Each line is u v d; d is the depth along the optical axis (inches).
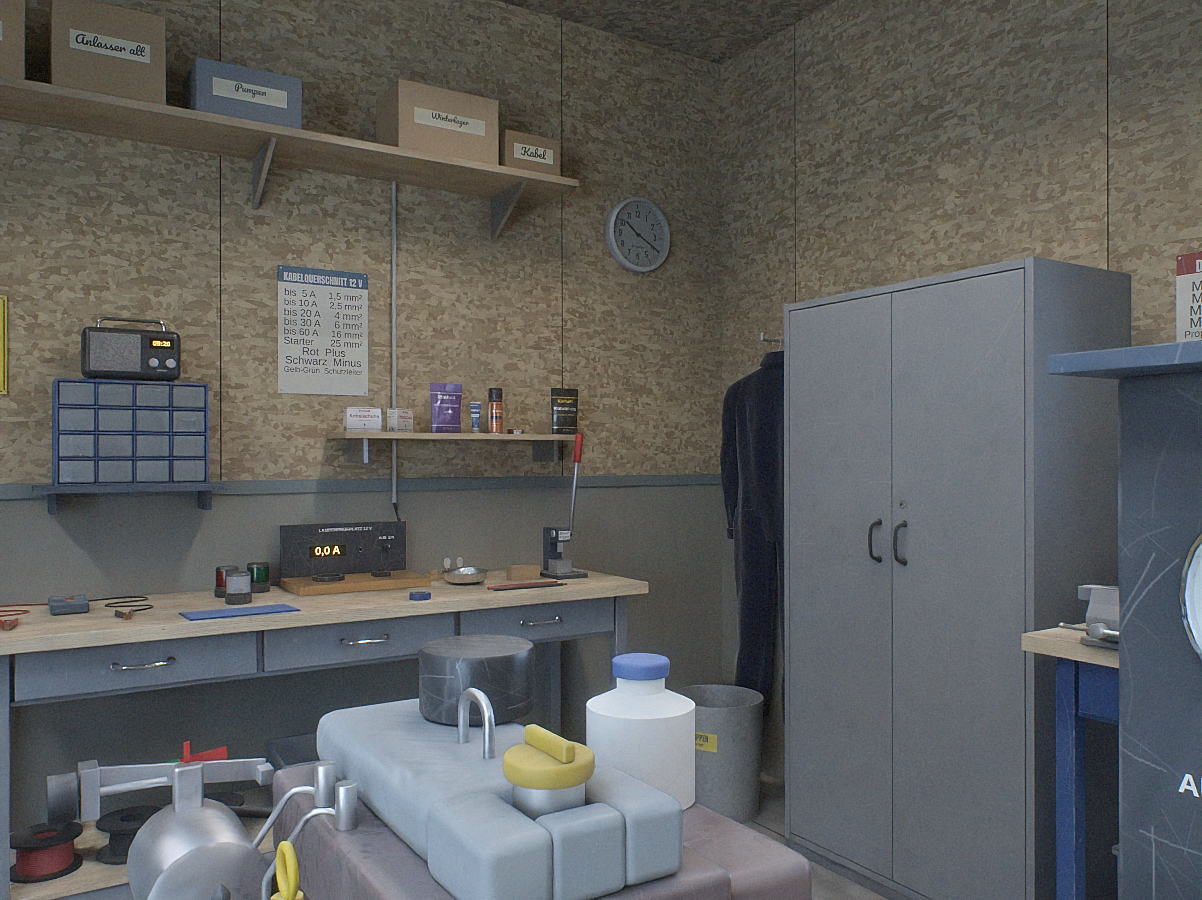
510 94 140.39
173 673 95.90
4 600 106.31
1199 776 18.37
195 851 31.07
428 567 133.36
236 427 119.61
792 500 122.10
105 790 33.07
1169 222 99.76
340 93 126.78
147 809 102.09
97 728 111.23
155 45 104.94
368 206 128.81
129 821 100.76
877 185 133.04
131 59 103.63
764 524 145.90
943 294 102.48
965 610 100.18
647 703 33.10
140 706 113.68
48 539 108.61
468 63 136.77
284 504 122.77
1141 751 19.31
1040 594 94.10
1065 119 109.51
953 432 101.42
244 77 110.36
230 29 119.31
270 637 101.00
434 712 33.88
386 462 130.10
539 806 25.90
